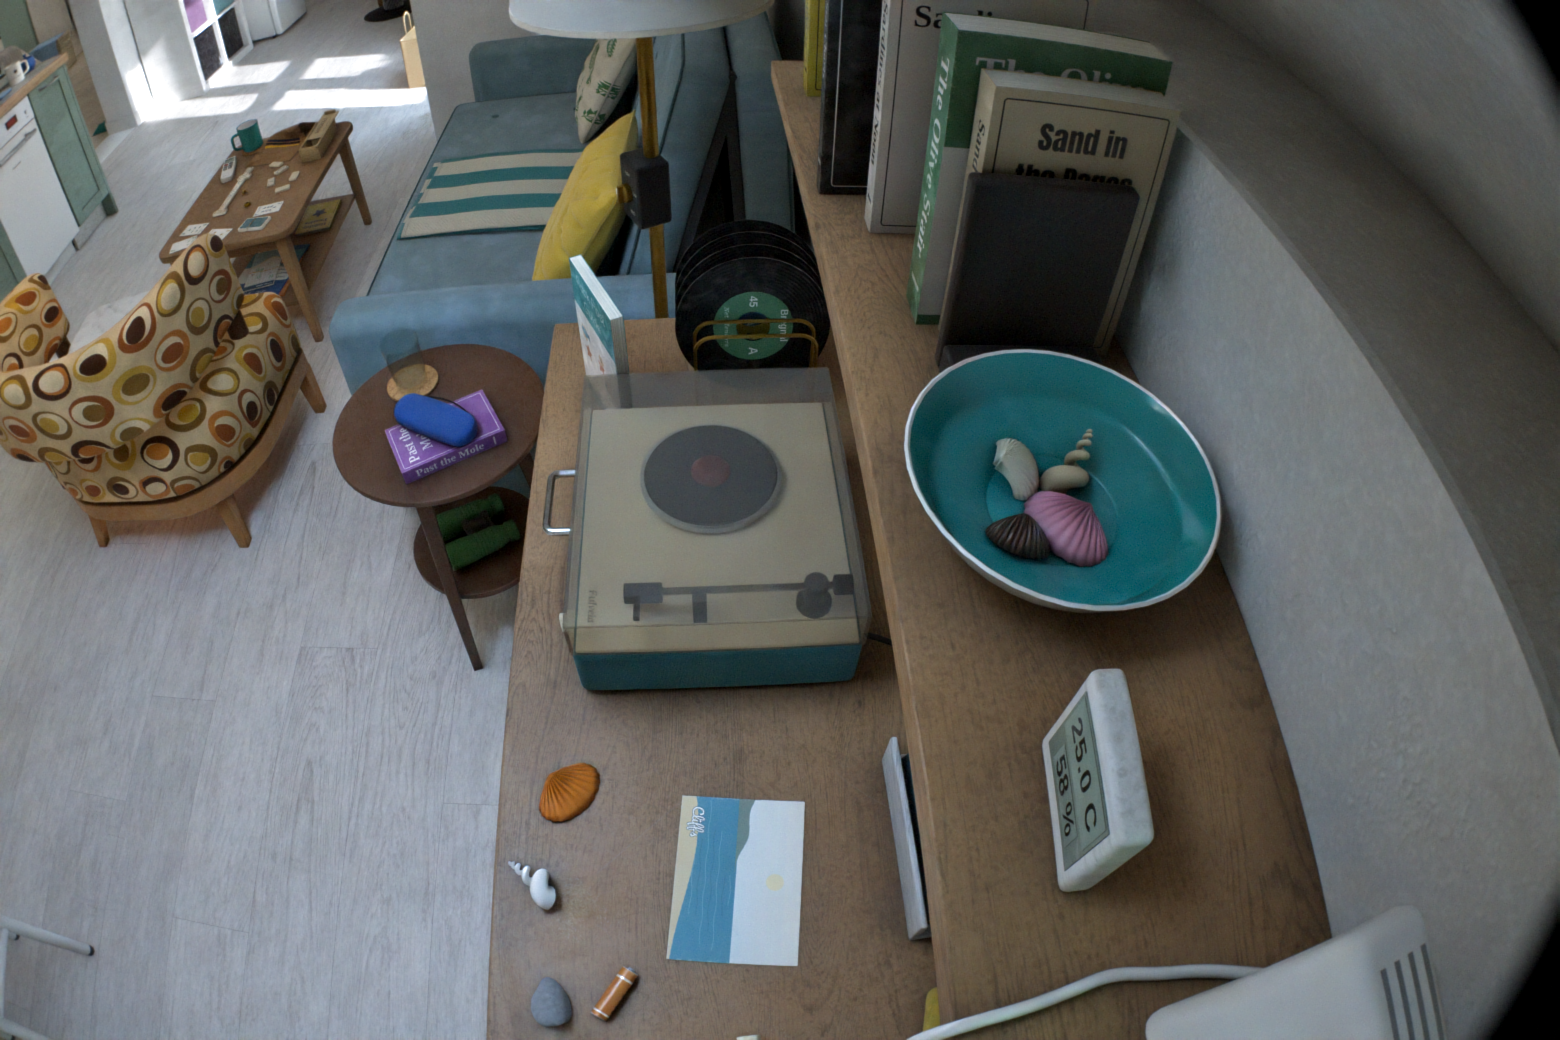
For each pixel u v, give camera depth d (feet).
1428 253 1.103
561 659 2.658
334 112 8.295
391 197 9.815
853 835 2.265
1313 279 1.007
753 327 3.270
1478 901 0.586
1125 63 1.235
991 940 0.958
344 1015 4.105
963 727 1.159
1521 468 0.762
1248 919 0.919
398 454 4.356
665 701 2.558
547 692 2.584
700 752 2.449
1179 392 1.451
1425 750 0.752
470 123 8.038
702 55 4.325
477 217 6.601
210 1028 3.930
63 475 5.482
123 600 6.031
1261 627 1.186
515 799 2.358
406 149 10.693
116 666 5.623
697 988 1.998
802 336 3.015
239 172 7.892
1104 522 1.358
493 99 8.492
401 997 4.212
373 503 6.632
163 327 4.791
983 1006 0.900
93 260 9.729
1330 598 0.998
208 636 5.824
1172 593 1.128
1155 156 1.291
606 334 2.838
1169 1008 0.771
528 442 4.496
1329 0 0.838
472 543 5.265
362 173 10.337
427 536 4.716
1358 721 0.908
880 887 2.161
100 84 12.226
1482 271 1.091
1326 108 1.523
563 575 2.862
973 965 0.938
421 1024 4.111
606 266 6.229
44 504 6.754
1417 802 0.751
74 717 5.306
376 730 5.365
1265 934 0.899
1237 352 1.235
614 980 1.978
